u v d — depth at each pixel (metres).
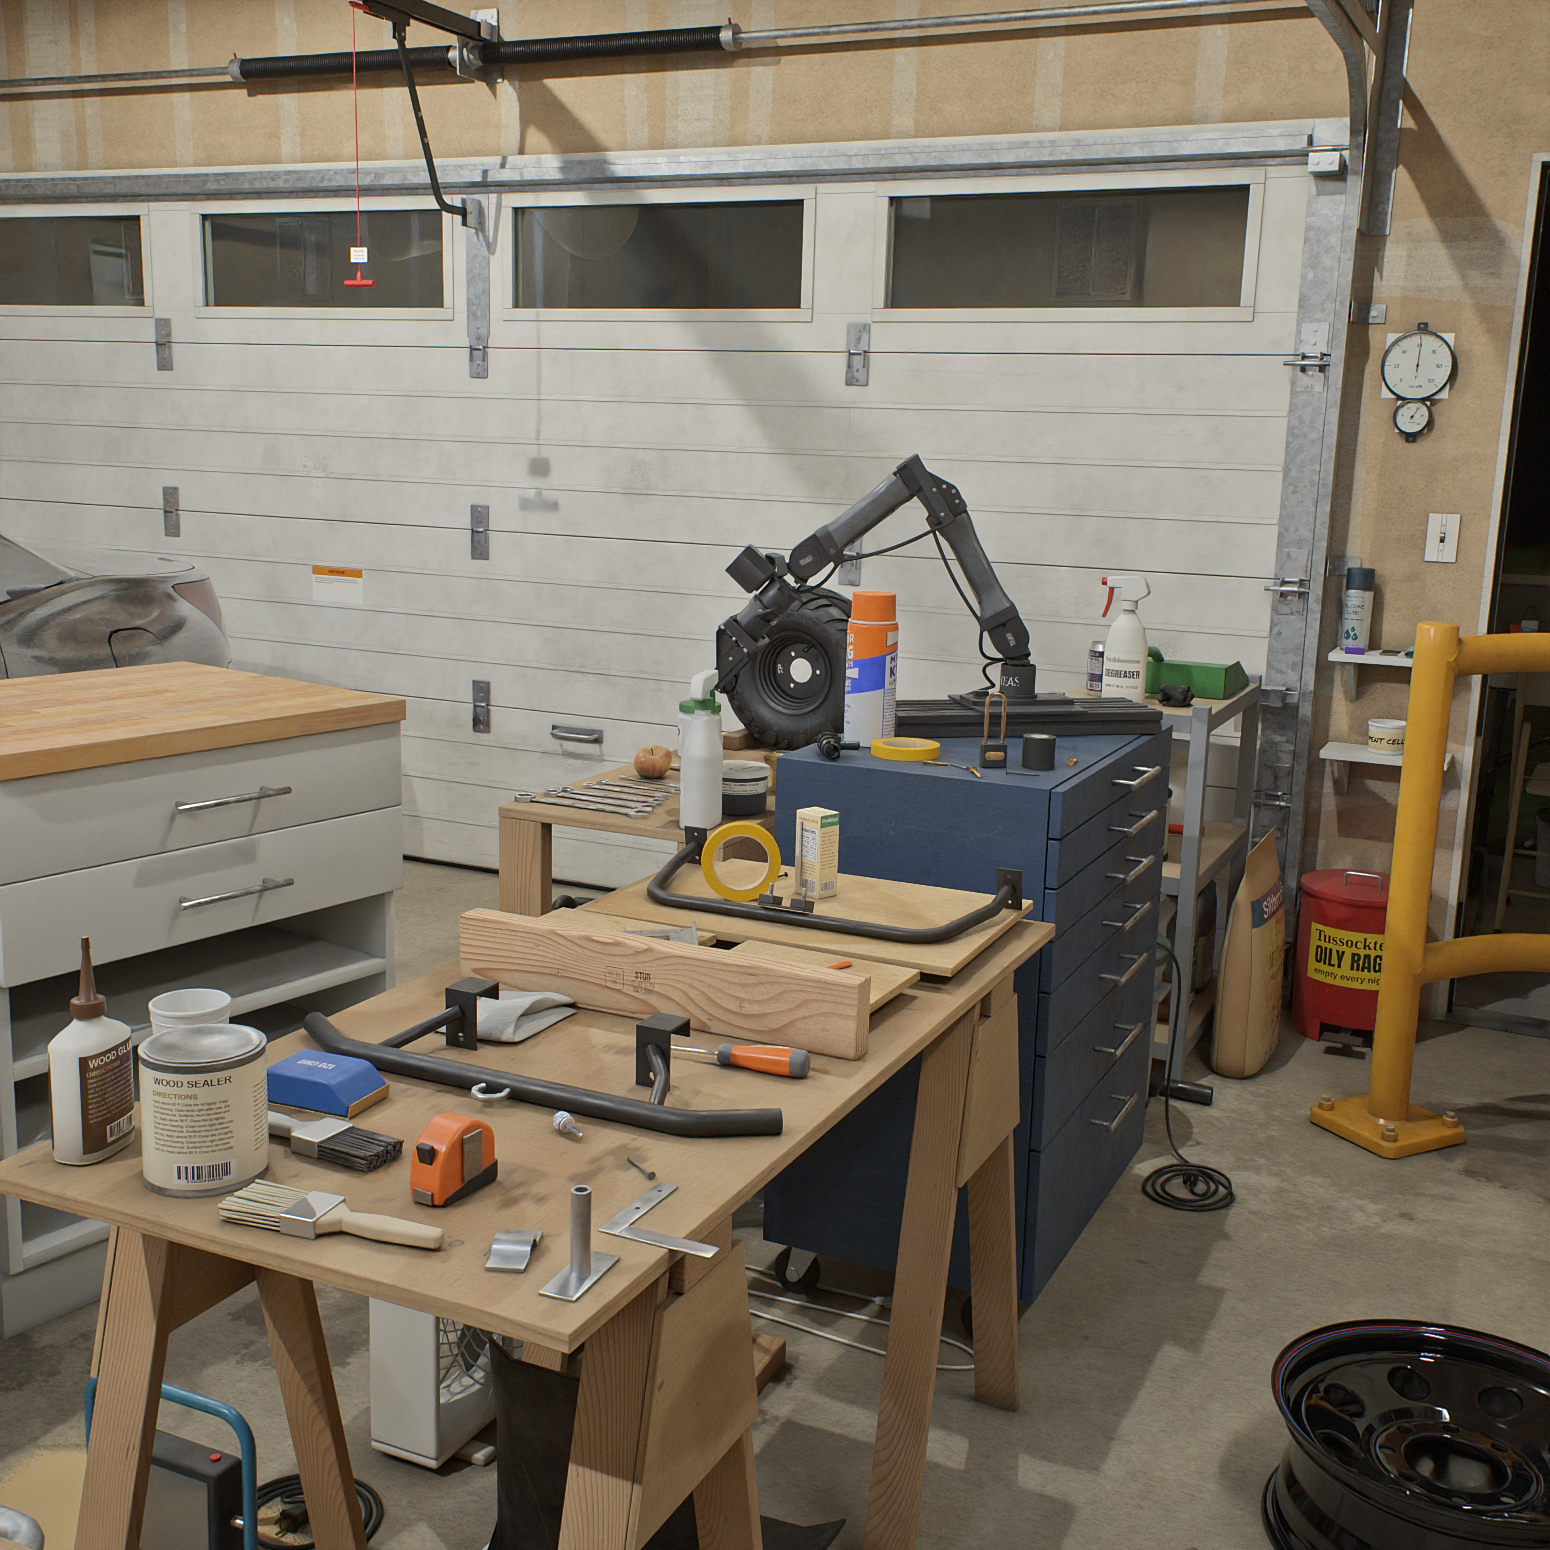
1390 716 4.345
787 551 4.916
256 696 3.097
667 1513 1.528
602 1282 1.407
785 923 2.308
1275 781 4.434
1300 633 4.353
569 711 5.320
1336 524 4.325
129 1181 1.569
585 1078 1.837
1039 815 2.554
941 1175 2.218
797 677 4.970
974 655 4.731
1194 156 4.242
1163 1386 2.689
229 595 5.811
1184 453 4.403
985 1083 2.252
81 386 5.934
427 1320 2.357
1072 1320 2.877
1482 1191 3.425
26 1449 2.453
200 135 5.610
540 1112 1.745
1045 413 4.537
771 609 2.961
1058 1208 2.777
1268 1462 2.503
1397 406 4.199
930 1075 2.232
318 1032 1.897
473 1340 2.564
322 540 5.610
